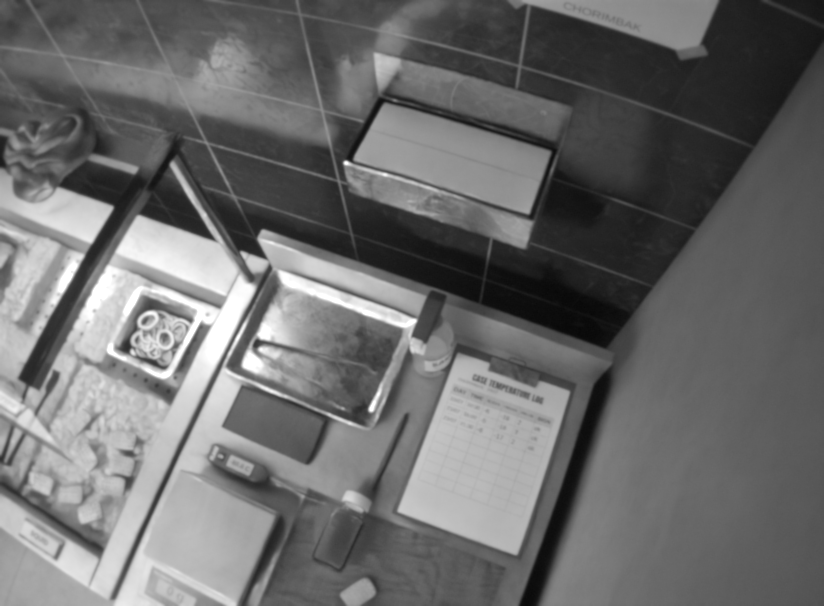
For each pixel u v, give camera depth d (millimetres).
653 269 967
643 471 693
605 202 865
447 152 800
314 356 1098
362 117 911
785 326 430
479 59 709
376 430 1050
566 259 1054
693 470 529
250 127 1057
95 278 719
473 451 1024
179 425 1088
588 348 959
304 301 1138
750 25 500
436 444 1032
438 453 1026
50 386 1147
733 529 398
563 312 1244
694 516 483
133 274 1327
